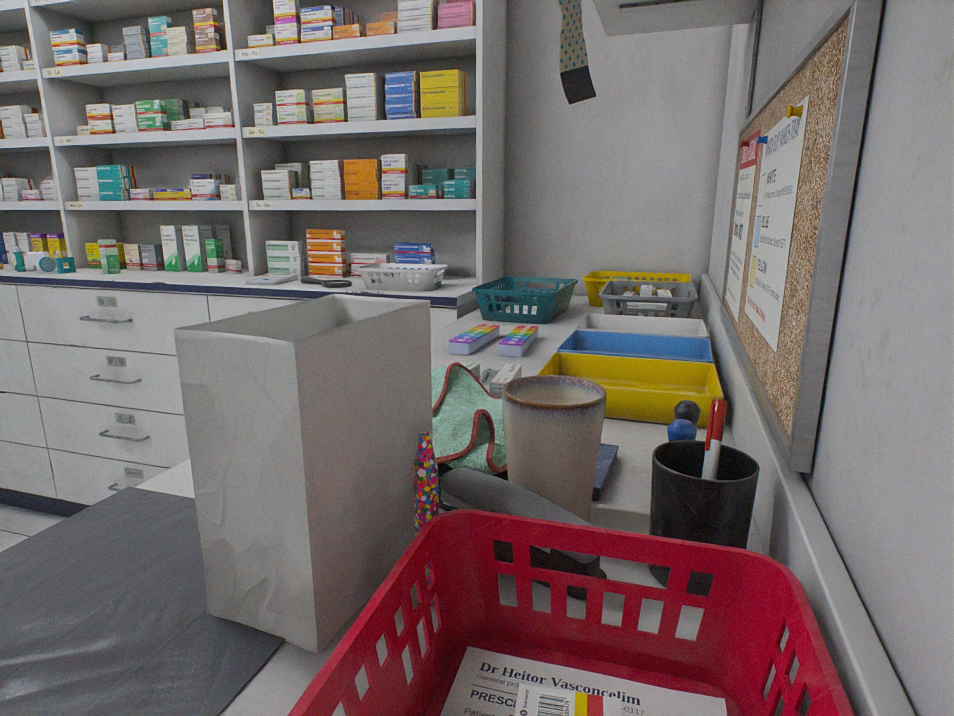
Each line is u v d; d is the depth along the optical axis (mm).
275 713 329
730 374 802
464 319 1475
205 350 356
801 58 496
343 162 1824
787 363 472
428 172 1827
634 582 442
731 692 336
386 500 440
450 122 1641
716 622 344
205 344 355
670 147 1693
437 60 1833
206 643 380
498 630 381
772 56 786
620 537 358
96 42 2214
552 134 1787
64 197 2154
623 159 1740
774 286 553
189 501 563
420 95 1725
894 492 275
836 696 240
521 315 1419
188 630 392
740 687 332
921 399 254
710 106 1638
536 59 1751
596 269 1840
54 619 403
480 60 1570
